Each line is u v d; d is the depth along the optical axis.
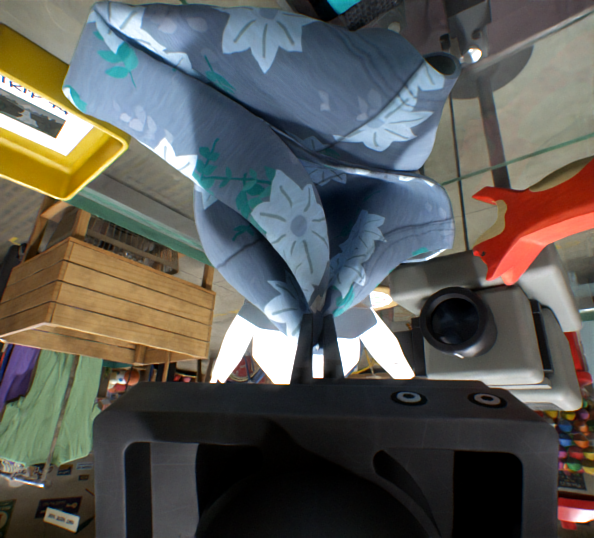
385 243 0.219
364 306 0.299
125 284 1.734
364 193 0.258
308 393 0.096
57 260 1.589
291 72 0.169
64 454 2.071
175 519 0.102
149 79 0.184
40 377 2.061
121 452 0.088
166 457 0.101
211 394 0.096
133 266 1.782
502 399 0.092
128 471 0.090
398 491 0.084
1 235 2.637
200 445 0.101
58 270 1.543
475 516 0.098
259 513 0.075
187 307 1.973
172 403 0.091
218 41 0.172
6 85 0.213
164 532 0.103
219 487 0.093
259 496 0.080
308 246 0.187
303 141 0.214
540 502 0.083
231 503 0.084
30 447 1.964
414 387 0.100
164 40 0.179
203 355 1.990
